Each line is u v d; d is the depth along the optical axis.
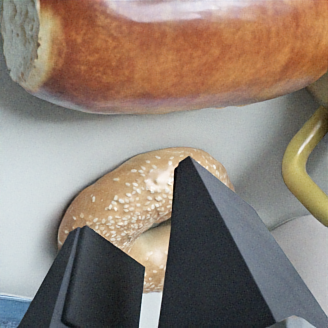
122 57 0.237
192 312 0.119
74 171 0.337
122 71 0.241
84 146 0.330
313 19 0.254
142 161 0.331
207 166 0.335
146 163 0.329
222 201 0.147
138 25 0.233
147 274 0.359
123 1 0.232
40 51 0.242
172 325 0.120
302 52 0.257
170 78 0.245
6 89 0.298
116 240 0.333
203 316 0.116
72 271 0.168
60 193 0.344
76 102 0.257
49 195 0.342
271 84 0.264
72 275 0.167
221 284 0.119
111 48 0.236
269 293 0.112
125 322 0.167
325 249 0.385
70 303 0.159
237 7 0.241
